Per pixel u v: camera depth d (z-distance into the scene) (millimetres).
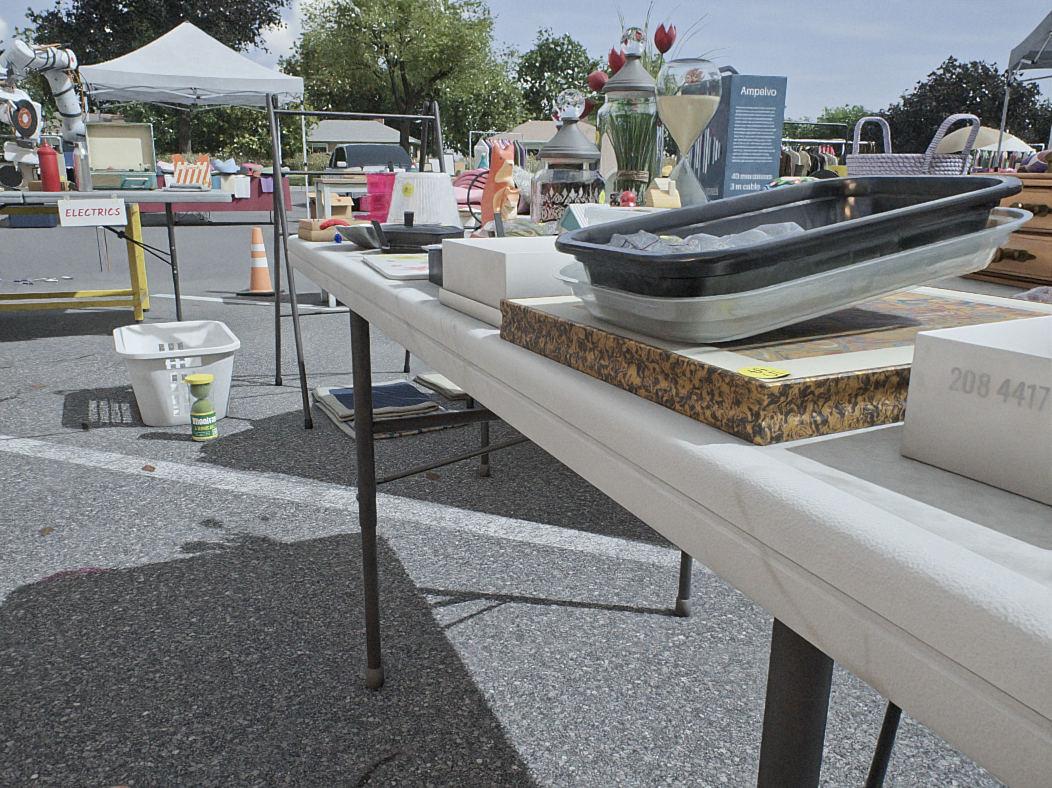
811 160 8268
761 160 1260
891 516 265
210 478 2339
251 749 1246
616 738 1278
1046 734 202
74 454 2525
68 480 2314
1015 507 273
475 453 1276
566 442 439
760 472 305
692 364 364
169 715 1321
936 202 408
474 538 1972
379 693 1382
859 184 543
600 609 1656
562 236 465
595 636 1559
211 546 1916
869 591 249
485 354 542
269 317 4919
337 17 34568
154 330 3176
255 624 1589
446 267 668
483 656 1491
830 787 1180
